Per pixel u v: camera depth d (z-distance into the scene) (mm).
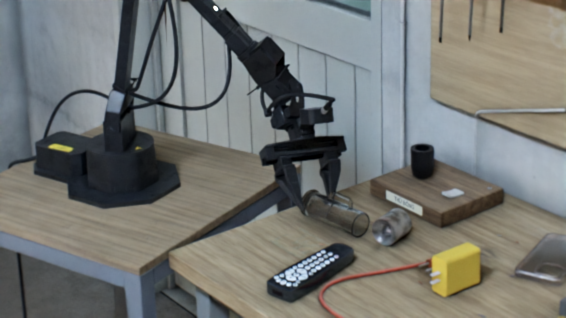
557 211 2122
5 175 2368
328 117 2080
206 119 3235
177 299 3492
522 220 2100
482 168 2250
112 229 2134
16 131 3841
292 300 1863
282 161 2116
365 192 2226
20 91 3816
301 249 2028
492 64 2145
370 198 2202
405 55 2352
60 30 3536
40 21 3632
